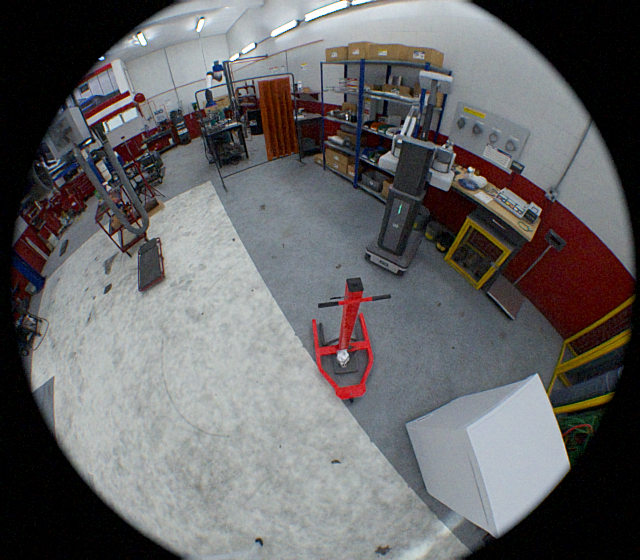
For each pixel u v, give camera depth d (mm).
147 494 789
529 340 1531
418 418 1253
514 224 1280
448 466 700
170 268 2269
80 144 1079
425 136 1154
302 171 3612
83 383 1274
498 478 426
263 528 792
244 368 1572
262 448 1192
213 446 1167
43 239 2629
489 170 1651
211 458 1105
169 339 1704
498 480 420
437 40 1127
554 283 1447
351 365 1547
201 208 3053
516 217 1345
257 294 2011
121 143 4898
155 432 1158
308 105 3567
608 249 782
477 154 1658
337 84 2641
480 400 895
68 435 849
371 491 980
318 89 3046
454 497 606
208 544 627
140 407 1268
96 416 1101
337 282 2072
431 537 664
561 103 643
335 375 1537
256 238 2506
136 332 1728
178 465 1023
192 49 3995
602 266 877
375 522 820
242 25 3222
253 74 4515
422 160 1154
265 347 1686
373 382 1488
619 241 655
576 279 1184
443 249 2239
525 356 1440
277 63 3393
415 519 792
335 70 2458
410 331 1730
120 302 1962
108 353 1544
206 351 1651
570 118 651
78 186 4181
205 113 6310
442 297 1921
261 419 1328
